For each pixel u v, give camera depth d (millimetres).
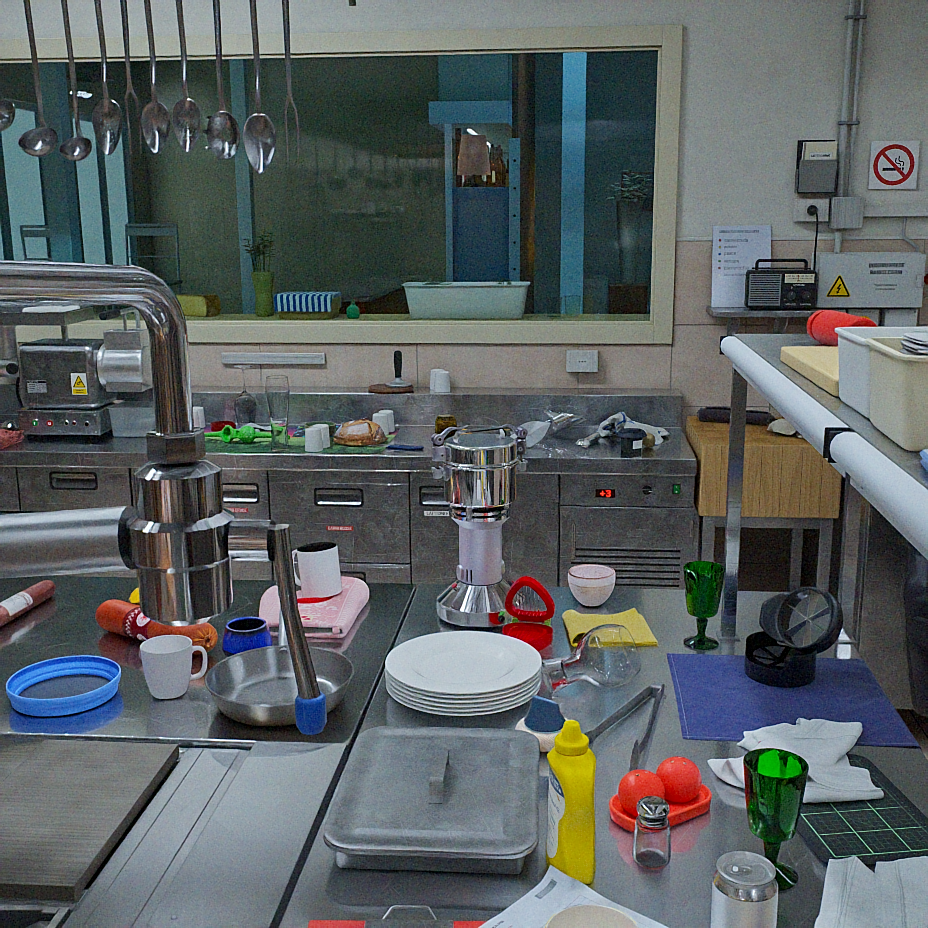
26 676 1905
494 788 1474
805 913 1281
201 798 1561
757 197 4065
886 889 1286
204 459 628
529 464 3639
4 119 2279
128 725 1762
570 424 3984
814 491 3573
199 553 609
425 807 1429
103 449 3810
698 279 4141
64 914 1300
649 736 1710
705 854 1398
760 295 3973
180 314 600
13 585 2429
